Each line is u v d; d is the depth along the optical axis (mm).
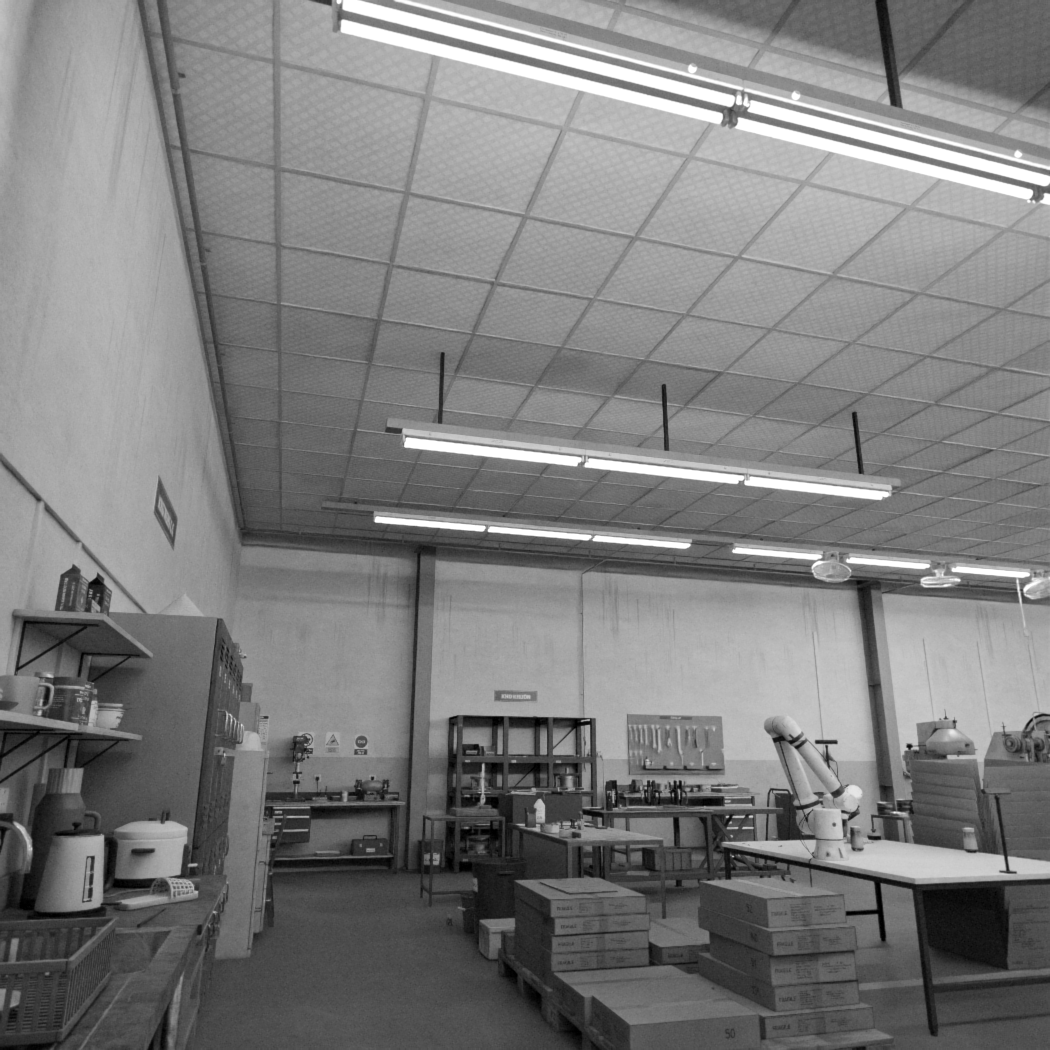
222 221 4071
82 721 2327
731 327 5032
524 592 11061
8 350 1953
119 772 2927
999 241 4190
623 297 4718
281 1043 3669
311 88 3267
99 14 2453
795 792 4951
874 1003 4337
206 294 4554
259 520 9138
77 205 2394
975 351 5310
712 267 4426
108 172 2696
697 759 11106
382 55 3114
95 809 2876
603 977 3897
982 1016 4124
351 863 9558
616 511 8740
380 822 9768
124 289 3048
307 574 10301
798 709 11775
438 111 3378
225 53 3098
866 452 7036
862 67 3155
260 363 5525
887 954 5456
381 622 10405
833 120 2579
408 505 8573
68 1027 1205
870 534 9562
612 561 11560
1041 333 5081
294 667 9959
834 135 2641
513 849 7432
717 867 8103
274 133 3499
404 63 3148
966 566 10463
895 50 3079
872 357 5392
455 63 3144
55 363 2314
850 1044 3301
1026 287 4593
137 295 3271
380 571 10576
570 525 9035
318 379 5750
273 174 3743
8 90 1825
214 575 7186
